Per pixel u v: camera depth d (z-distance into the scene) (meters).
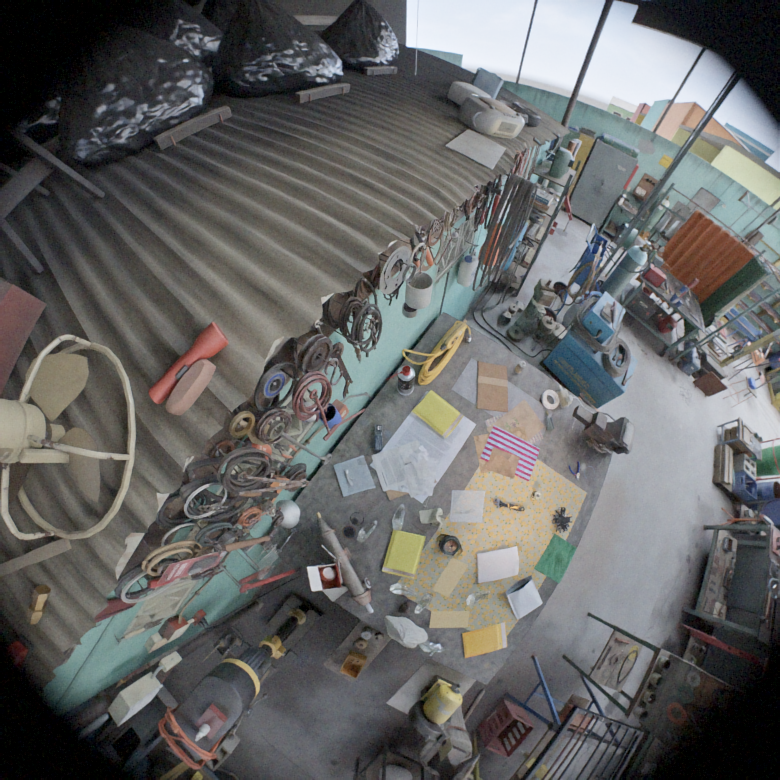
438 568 1.219
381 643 1.492
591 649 1.472
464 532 1.296
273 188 0.564
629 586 1.697
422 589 1.172
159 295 0.430
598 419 1.351
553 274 3.395
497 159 0.833
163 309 0.431
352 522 1.331
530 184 0.921
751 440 1.789
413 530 1.311
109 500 0.314
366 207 0.597
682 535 1.818
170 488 0.360
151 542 0.480
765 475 1.731
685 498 1.995
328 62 0.649
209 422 0.412
